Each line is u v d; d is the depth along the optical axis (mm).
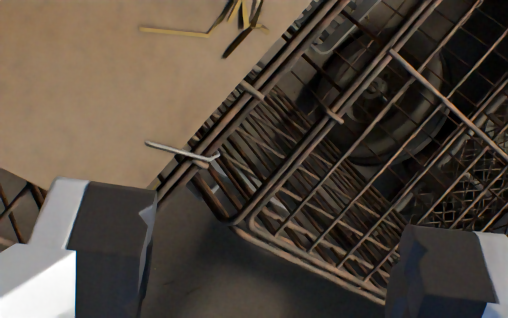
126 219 110
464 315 108
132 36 379
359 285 640
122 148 412
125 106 399
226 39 405
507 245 117
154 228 1572
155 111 409
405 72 1429
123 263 105
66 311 107
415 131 569
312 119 1607
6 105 368
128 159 418
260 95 452
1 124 372
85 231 107
